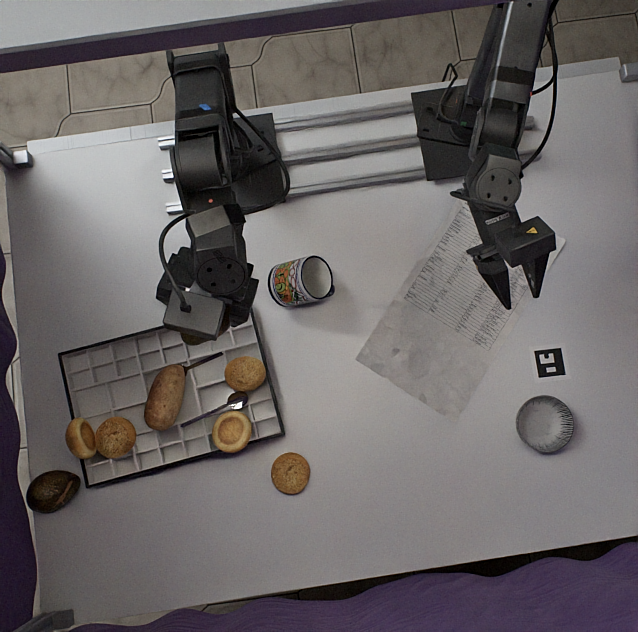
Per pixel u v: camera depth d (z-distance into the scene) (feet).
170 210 4.501
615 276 4.487
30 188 4.599
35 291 4.486
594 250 4.516
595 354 4.405
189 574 4.198
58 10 0.891
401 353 4.409
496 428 4.332
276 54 7.384
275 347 4.420
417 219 4.554
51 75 7.355
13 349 4.380
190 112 2.716
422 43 7.398
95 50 0.909
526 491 4.269
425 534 4.230
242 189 4.502
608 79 4.710
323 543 4.224
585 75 4.715
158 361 4.373
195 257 2.598
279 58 7.377
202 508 4.260
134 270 4.506
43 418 4.353
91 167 4.622
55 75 7.355
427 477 4.285
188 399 4.334
